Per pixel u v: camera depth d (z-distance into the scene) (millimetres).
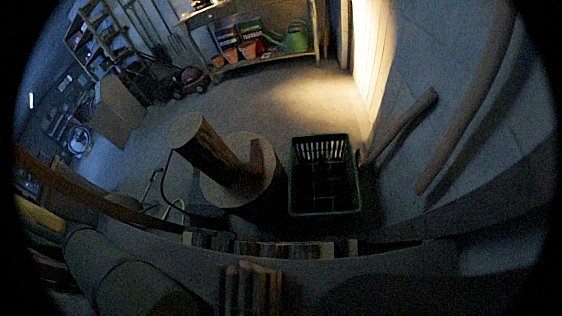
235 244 577
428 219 257
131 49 1353
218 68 1601
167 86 1614
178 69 1965
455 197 259
